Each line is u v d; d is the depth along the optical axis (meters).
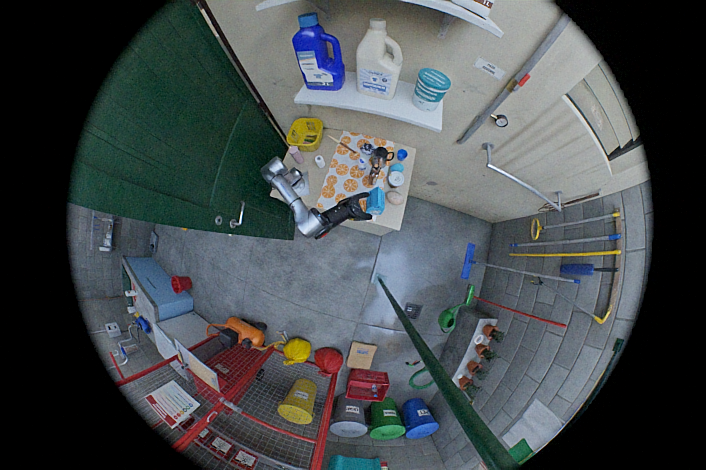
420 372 1.522
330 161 0.978
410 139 0.930
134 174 0.209
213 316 1.632
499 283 1.428
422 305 1.695
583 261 0.497
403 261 1.763
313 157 0.982
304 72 0.441
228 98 0.569
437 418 1.113
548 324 0.640
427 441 0.839
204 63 0.320
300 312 1.680
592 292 0.336
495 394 0.717
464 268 1.731
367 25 0.325
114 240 0.779
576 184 0.503
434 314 1.678
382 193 0.745
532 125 0.436
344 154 0.983
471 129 0.636
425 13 0.231
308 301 1.700
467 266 1.729
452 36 0.280
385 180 0.962
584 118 0.212
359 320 1.675
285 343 1.607
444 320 1.545
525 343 0.775
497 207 1.367
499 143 0.658
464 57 0.339
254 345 1.328
